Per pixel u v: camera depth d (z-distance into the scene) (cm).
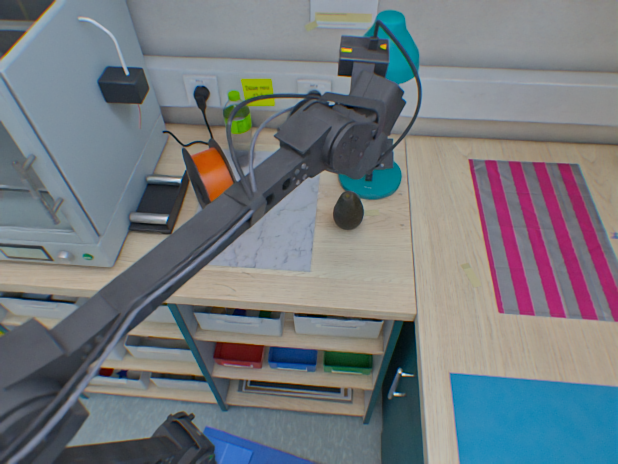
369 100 53.6
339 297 93.0
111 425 164.3
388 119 55.7
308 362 142.3
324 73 106.4
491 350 85.4
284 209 107.8
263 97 52.0
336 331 116.1
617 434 75.7
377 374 127.0
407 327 123.9
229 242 44.9
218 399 156.2
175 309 105.3
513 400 79.4
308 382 138.7
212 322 115.9
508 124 119.4
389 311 90.9
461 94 106.9
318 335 119.1
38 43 68.9
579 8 95.0
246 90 111.3
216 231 42.3
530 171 114.8
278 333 117.1
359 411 159.3
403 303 91.9
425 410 78.8
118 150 95.8
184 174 108.9
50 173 74.5
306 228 104.1
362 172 57.9
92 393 171.6
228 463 81.3
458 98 107.8
